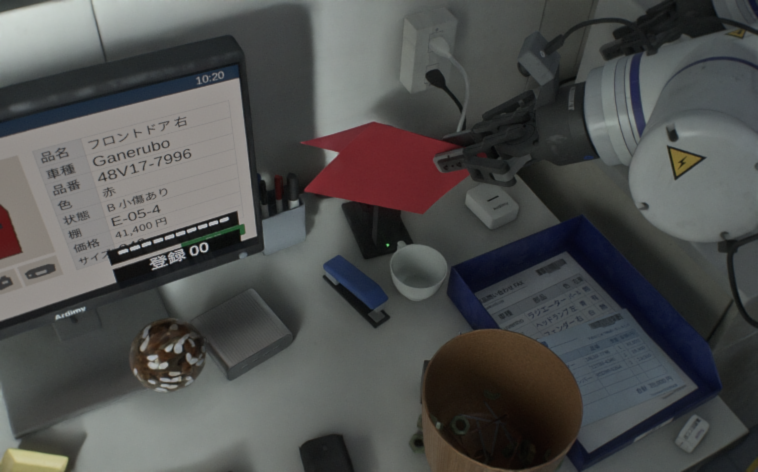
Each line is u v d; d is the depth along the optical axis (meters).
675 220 0.559
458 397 1.055
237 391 1.083
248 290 1.163
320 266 1.244
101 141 0.851
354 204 1.315
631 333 1.182
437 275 1.210
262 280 1.218
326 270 1.197
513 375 1.024
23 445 1.013
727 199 0.534
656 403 1.102
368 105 1.314
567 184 1.463
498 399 1.061
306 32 1.150
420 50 1.229
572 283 1.243
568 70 1.510
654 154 0.540
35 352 1.095
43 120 0.800
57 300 0.982
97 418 1.045
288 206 1.225
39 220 0.884
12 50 0.957
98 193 0.898
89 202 0.900
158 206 0.954
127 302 1.162
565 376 0.949
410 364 1.128
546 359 0.970
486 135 0.822
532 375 1.004
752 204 0.528
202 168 0.946
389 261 1.259
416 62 1.243
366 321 1.175
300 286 1.214
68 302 0.994
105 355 1.098
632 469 1.037
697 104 0.538
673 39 1.004
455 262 1.265
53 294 0.972
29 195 0.855
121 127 0.851
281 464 1.014
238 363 1.077
